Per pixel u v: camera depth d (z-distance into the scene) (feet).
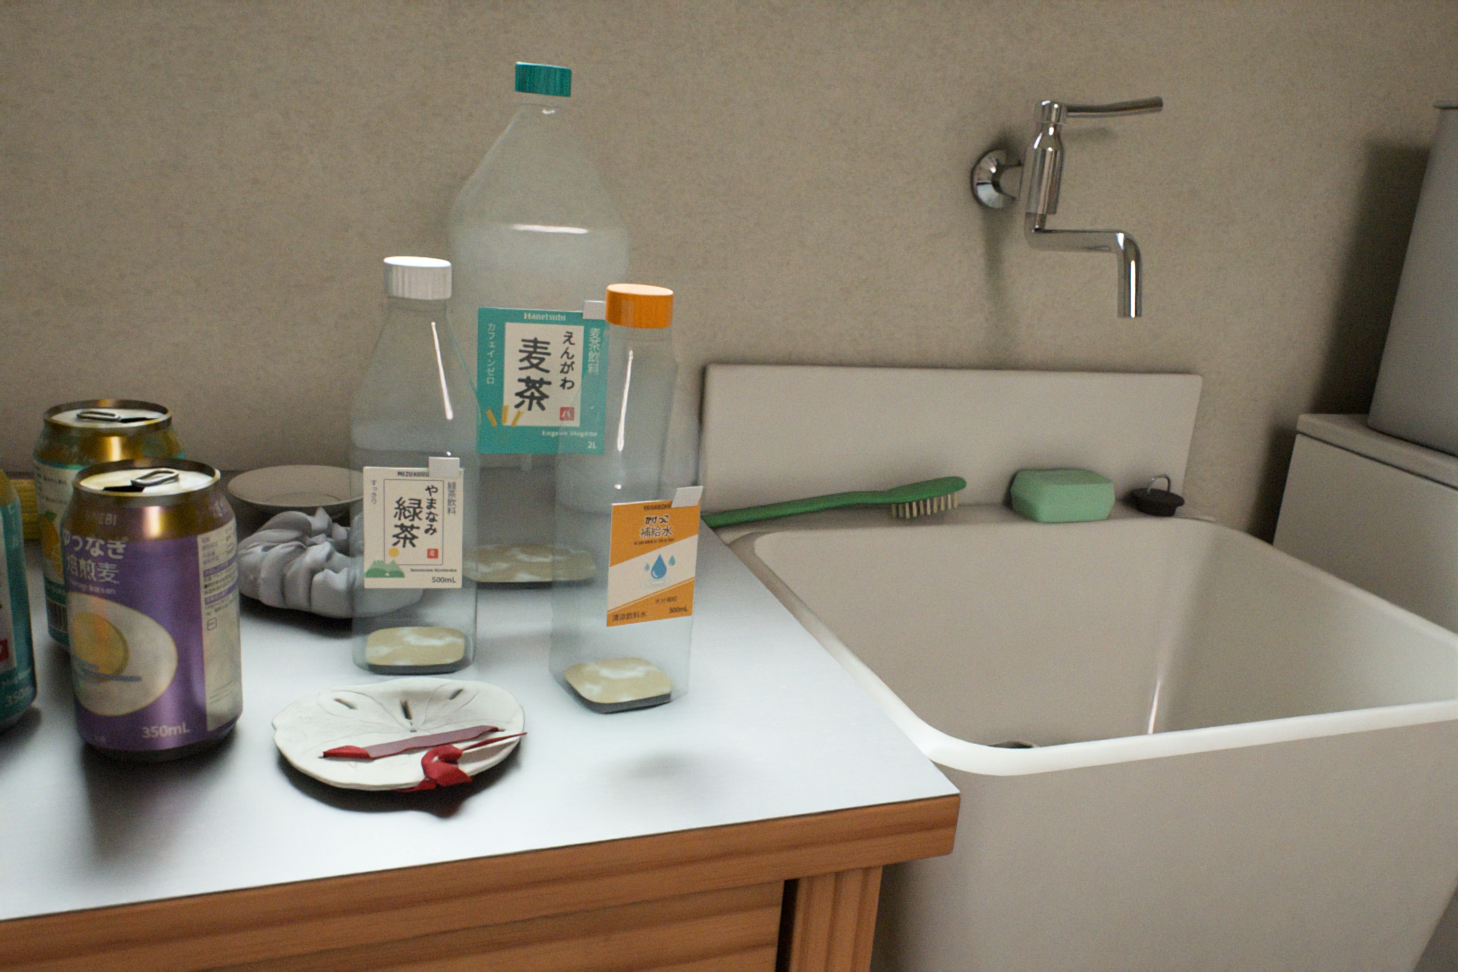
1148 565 3.984
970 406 3.793
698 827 1.757
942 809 1.916
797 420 3.583
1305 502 4.167
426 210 3.088
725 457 3.532
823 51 3.348
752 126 3.337
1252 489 4.427
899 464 3.759
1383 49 4.057
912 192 3.574
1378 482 3.887
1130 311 3.072
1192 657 4.030
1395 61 4.090
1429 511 3.717
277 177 2.939
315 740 1.814
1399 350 3.895
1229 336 4.176
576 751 1.926
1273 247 4.132
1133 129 3.790
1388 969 3.099
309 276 3.032
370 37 2.924
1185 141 3.874
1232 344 4.191
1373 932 3.002
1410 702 3.284
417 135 3.028
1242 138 3.952
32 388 2.879
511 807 1.757
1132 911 2.615
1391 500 3.843
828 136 3.427
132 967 1.501
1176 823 2.548
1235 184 3.996
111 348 2.916
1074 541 3.852
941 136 3.555
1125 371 4.056
